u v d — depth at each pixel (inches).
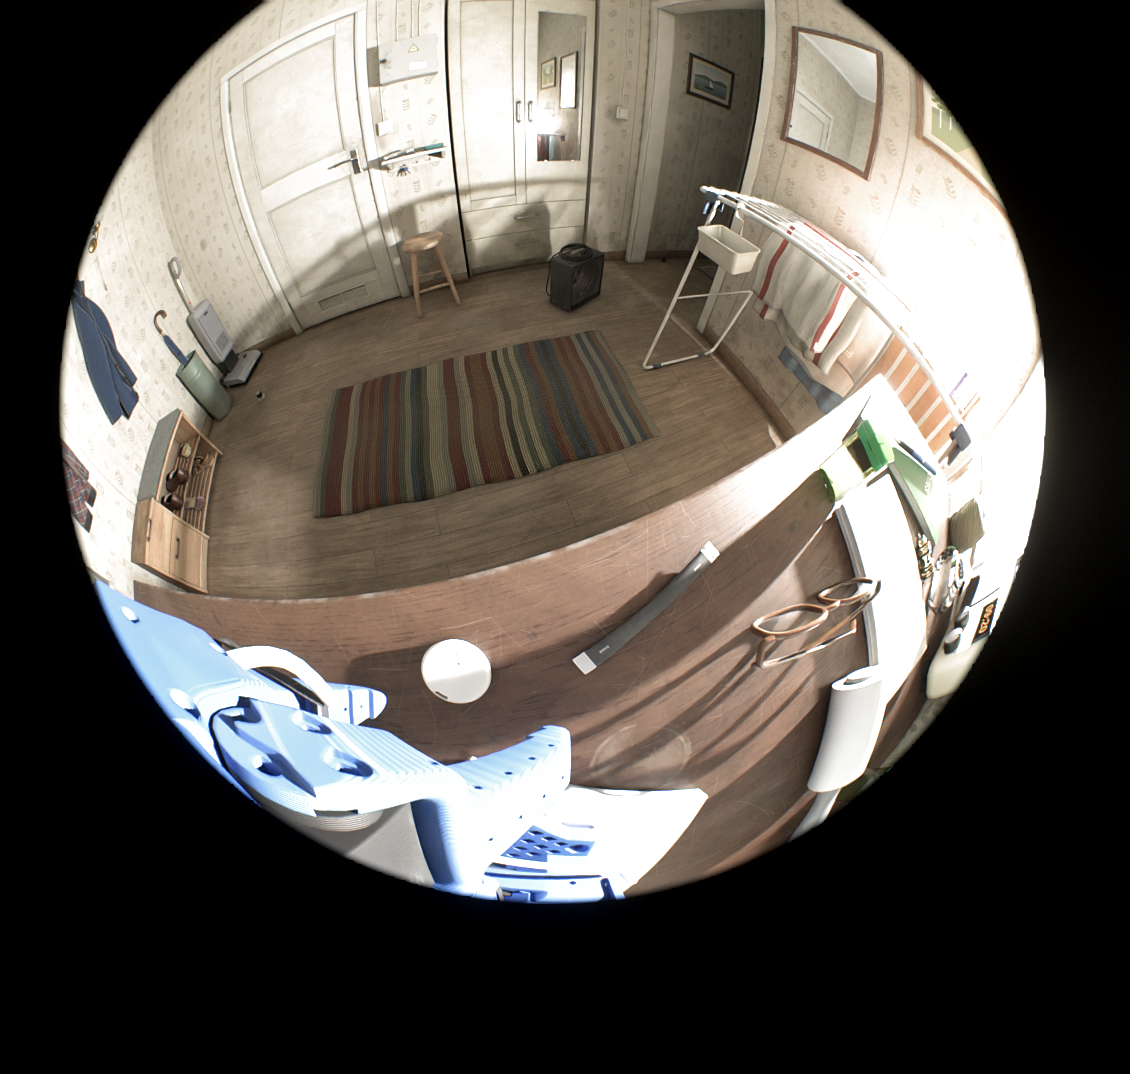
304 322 66.23
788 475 7.98
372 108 35.28
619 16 28.07
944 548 4.34
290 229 47.02
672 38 31.49
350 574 33.28
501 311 69.33
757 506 7.43
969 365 10.18
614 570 6.59
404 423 49.42
